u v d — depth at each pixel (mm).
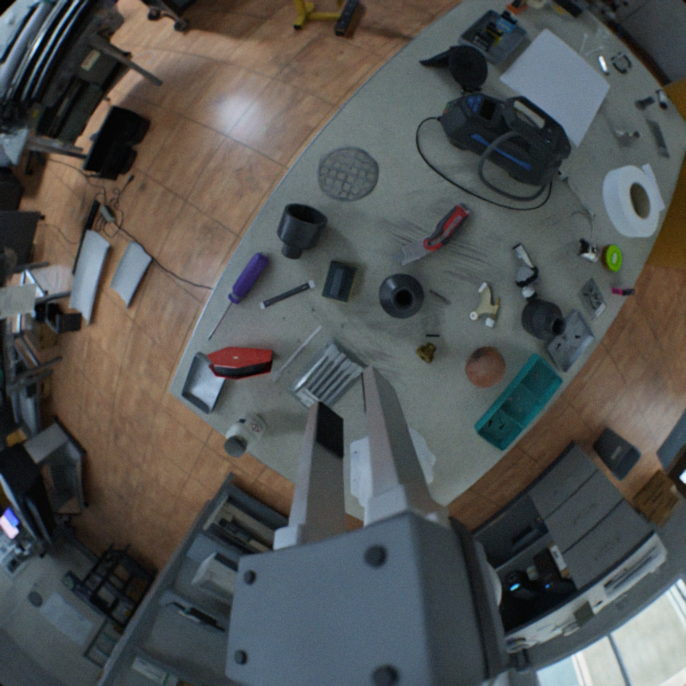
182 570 1203
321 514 119
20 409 1663
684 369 1174
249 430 530
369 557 61
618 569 608
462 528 83
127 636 623
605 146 343
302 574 70
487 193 422
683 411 1263
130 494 1958
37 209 1237
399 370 530
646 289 1089
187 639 833
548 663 1113
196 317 1384
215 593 1094
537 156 297
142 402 1594
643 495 1448
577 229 415
